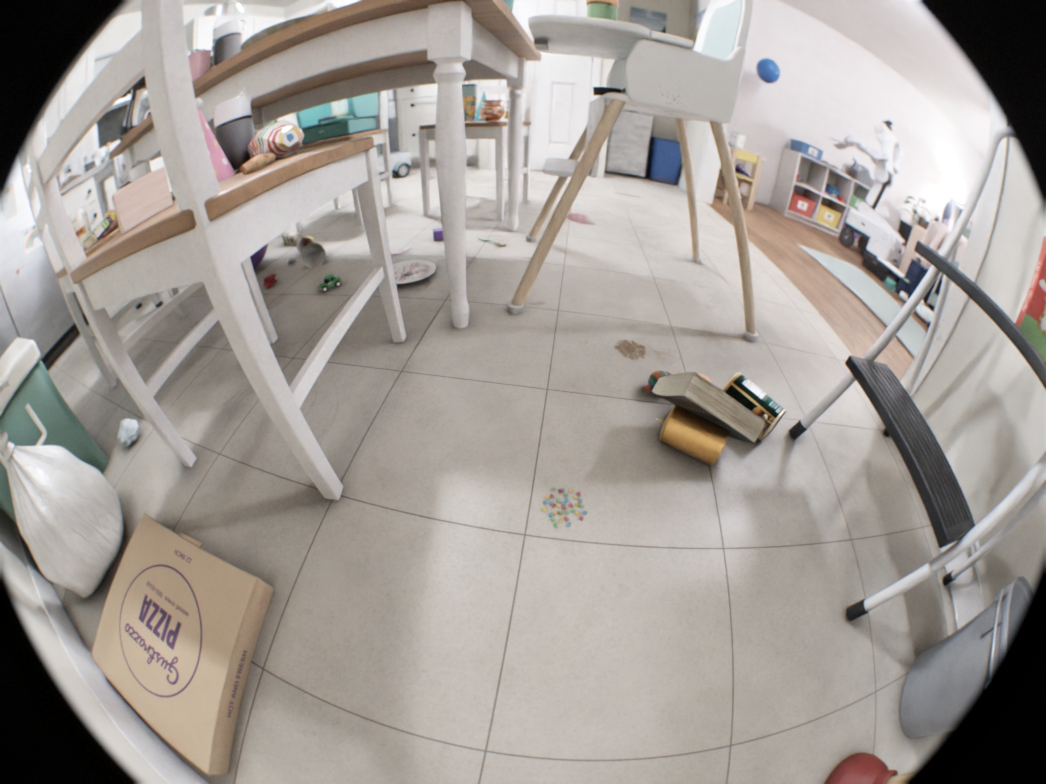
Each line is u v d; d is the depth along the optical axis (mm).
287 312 917
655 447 600
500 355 777
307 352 774
